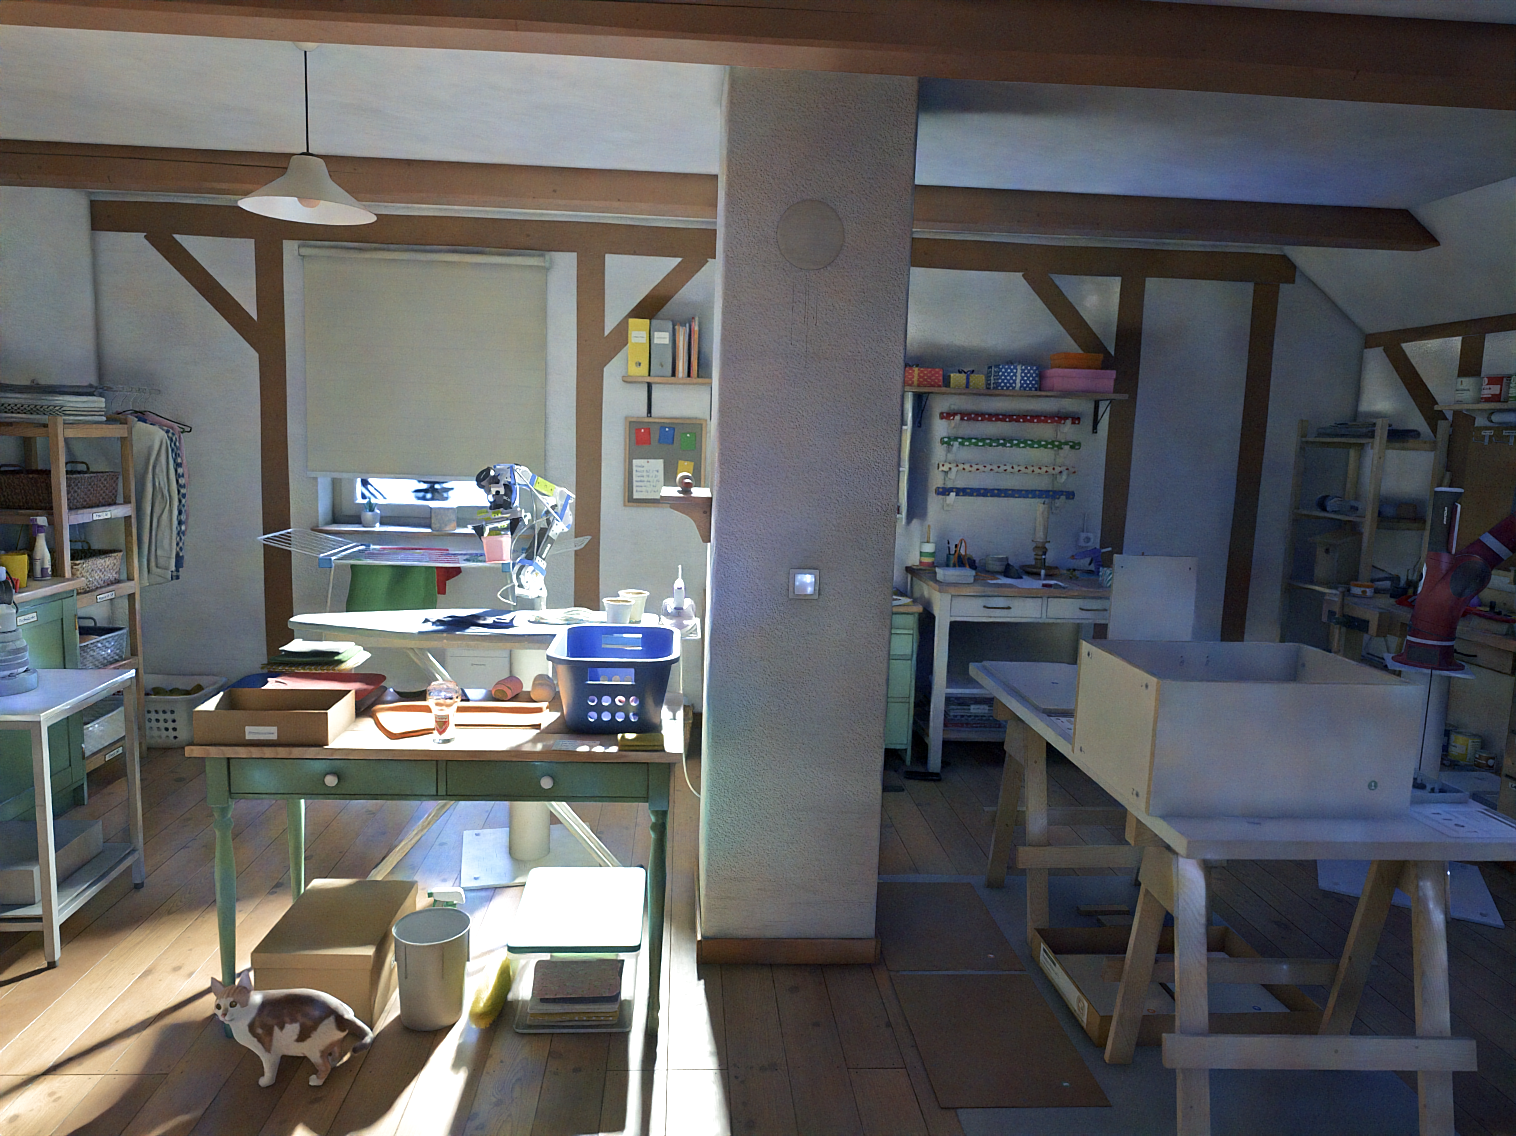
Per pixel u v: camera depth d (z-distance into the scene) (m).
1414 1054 2.042
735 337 2.583
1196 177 3.654
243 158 3.731
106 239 4.560
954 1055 2.408
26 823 2.989
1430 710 3.358
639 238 4.701
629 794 2.362
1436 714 3.357
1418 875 2.095
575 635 2.747
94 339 4.596
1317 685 1.970
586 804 3.945
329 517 4.928
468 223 4.646
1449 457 4.410
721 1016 2.547
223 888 2.330
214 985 2.206
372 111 3.198
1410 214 4.028
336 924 2.534
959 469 4.863
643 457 4.827
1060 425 4.924
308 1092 2.208
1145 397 4.950
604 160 3.692
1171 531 5.048
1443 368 4.460
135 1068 2.270
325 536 4.701
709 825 2.753
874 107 2.528
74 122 3.432
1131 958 2.290
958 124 3.131
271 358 4.671
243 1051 2.343
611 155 3.621
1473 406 4.048
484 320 4.695
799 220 2.546
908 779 4.359
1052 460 4.963
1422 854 1.906
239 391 4.684
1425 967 2.078
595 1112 2.175
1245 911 3.222
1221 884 3.415
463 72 2.814
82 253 4.488
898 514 4.804
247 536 4.774
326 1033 2.196
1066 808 3.277
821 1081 2.305
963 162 3.559
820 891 2.798
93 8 2.110
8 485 3.728
